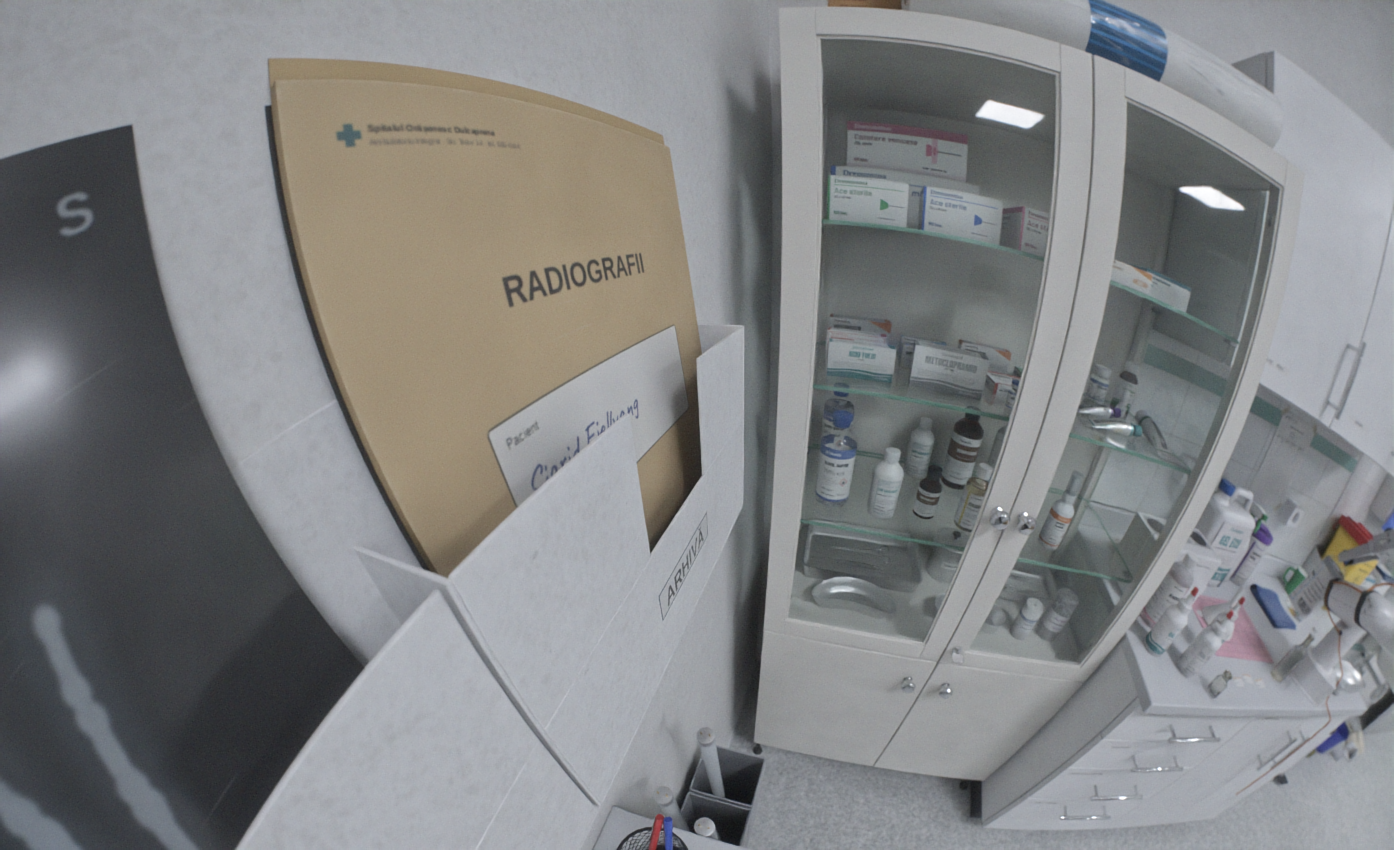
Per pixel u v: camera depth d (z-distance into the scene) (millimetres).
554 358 231
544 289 212
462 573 138
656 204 311
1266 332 236
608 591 251
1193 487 431
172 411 58
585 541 218
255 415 95
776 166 697
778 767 1363
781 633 932
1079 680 743
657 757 647
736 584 1036
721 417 416
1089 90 196
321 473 128
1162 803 722
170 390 55
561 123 182
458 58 103
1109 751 642
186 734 61
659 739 643
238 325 77
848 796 1258
